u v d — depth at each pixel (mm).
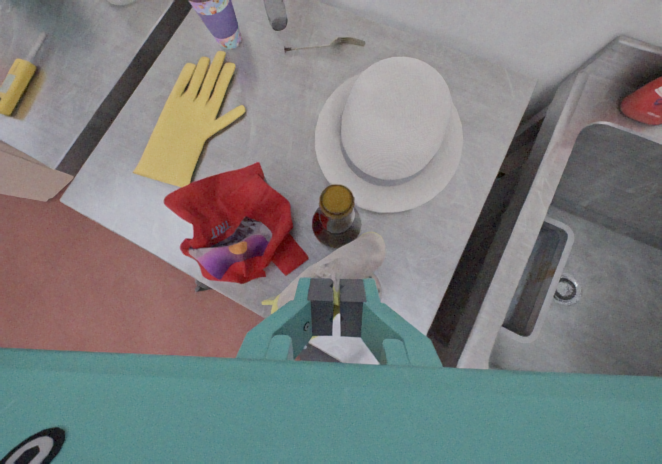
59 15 544
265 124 464
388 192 420
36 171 1317
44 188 1405
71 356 55
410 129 328
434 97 334
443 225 410
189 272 424
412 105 343
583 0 372
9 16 553
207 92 473
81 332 1322
